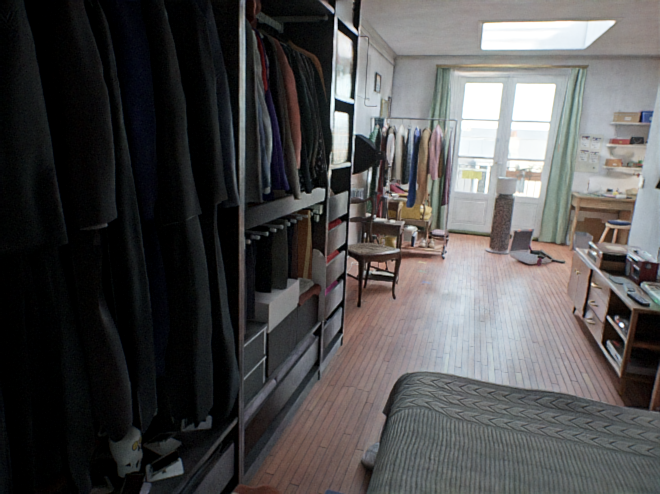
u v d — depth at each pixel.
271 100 1.743
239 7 1.409
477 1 4.168
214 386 1.455
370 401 2.548
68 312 0.914
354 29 2.674
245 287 1.732
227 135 1.425
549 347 3.333
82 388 0.949
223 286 1.450
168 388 1.295
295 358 2.372
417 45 6.229
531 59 6.586
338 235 2.839
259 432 1.954
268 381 1.979
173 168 1.146
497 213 6.014
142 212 1.096
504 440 1.536
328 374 2.816
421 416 1.614
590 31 5.571
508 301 4.267
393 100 7.228
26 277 0.890
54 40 0.858
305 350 2.483
